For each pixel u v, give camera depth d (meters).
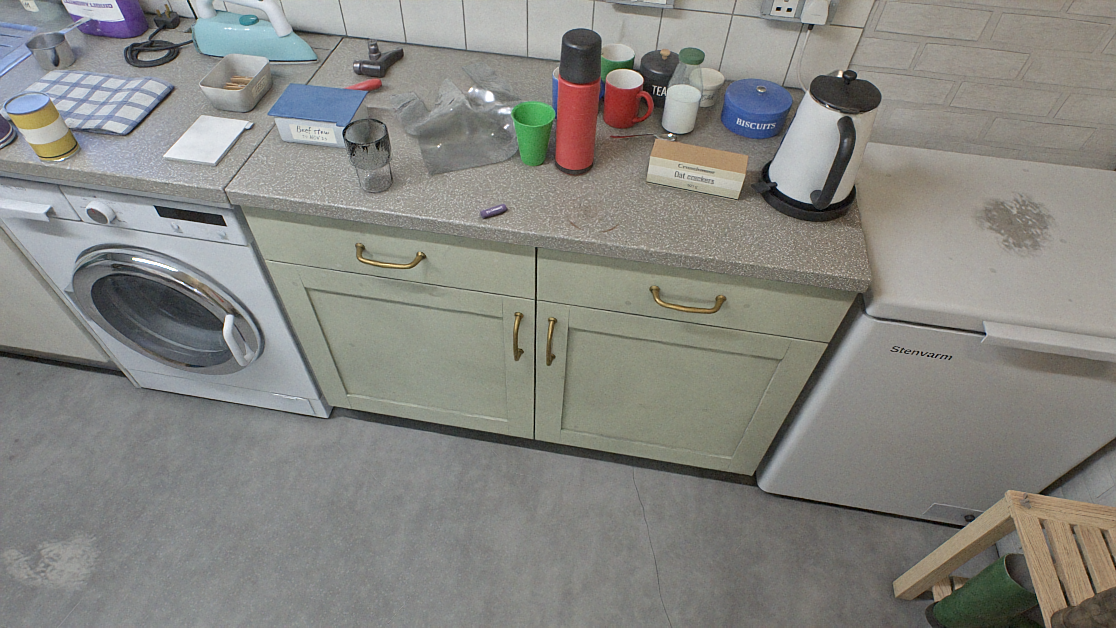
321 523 1.750
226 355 1.698
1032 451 1.452
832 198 1.118
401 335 1.539
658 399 1.559
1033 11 1.317
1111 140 1.489
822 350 1.315
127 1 1.525
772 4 1.349
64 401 1.969
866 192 1.373
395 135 1.353
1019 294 1.194
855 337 1.281
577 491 1.830
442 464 1.871
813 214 1.202
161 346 1.731
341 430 1.933
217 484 1.813
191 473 1.832
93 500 1.773
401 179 1.261
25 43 1.444
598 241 1.167
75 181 1.281
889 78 1.465
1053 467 1.484
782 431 1.640
